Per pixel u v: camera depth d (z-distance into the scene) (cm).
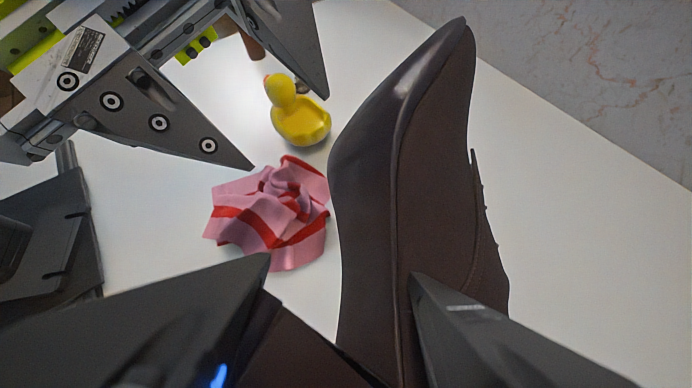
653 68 36.5
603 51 39.9
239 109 52.8
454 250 10.8
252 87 55.8
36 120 11.7
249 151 47.4
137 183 45.1
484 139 46.3
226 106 53.4
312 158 46.0
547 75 47.8
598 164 42.8
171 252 38.8
